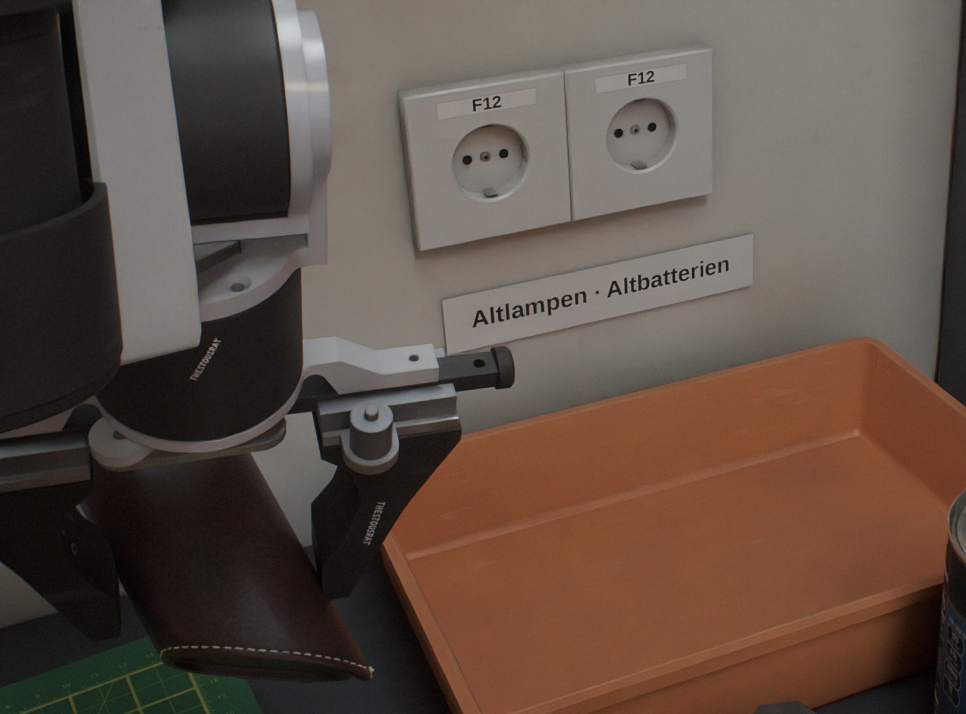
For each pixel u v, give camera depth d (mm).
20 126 249
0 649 690
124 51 290
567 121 715
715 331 818
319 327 715
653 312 795
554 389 788
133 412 372
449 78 692
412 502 734
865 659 634
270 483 738
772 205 800
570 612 698
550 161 719
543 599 707
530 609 701
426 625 607
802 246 820
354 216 699
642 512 771
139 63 294
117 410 375
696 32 737
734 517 765
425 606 618
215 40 314
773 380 803
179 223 302
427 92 681
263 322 362
